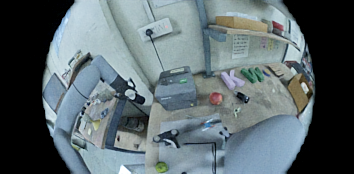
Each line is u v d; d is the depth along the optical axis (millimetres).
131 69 487
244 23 173
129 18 296
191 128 367
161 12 304
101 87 701
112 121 529
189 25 370
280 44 286
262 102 314
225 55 510
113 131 502
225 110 376
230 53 493
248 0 153
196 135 337
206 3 258
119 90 338
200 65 581
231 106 378
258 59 494
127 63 449
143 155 920
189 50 492
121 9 235
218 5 255
